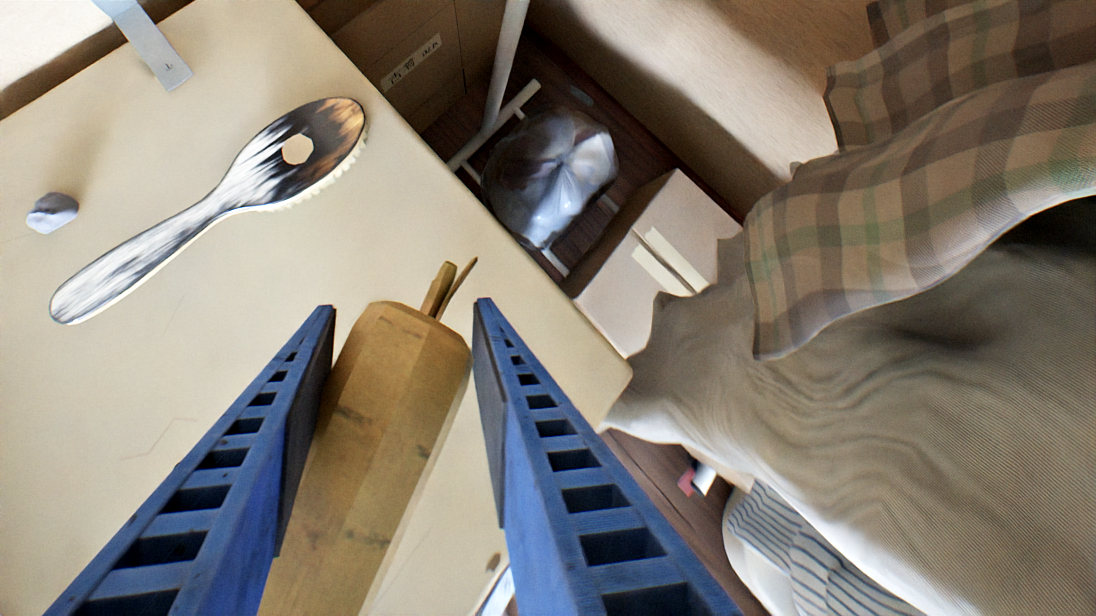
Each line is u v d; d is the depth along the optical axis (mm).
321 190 432
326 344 124
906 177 211
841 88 377
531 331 400
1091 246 261
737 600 921
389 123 465
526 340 397
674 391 441
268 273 399
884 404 260
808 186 267
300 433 98
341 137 420
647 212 898
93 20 471
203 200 387
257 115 455
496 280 415
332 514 103
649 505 70
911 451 235
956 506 206
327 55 489
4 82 446
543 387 99
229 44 483
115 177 419
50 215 391
